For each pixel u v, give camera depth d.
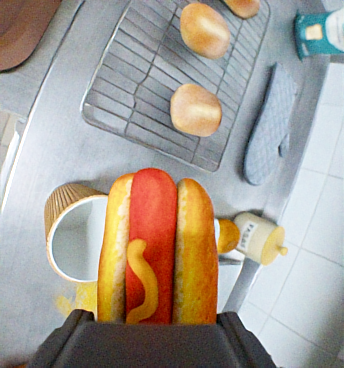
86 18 0.269
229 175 0.531
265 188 0.647
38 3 0.216
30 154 0.276
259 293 0.626
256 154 0.529
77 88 0.291
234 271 0.605
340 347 0.441
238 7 0.357
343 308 0.466
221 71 0.438
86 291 0.377
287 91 0.553
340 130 0.574
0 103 0.238
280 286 0.591
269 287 0.611
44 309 0.335
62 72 0.273
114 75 0.317
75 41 0.271
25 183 0.281
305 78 0.654
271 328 0.572
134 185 0.092
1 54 0.208
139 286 0.088
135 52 0.304
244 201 0.596
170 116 0.369
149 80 0.352
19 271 0.299
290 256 0.595
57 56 0.264
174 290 0.097
